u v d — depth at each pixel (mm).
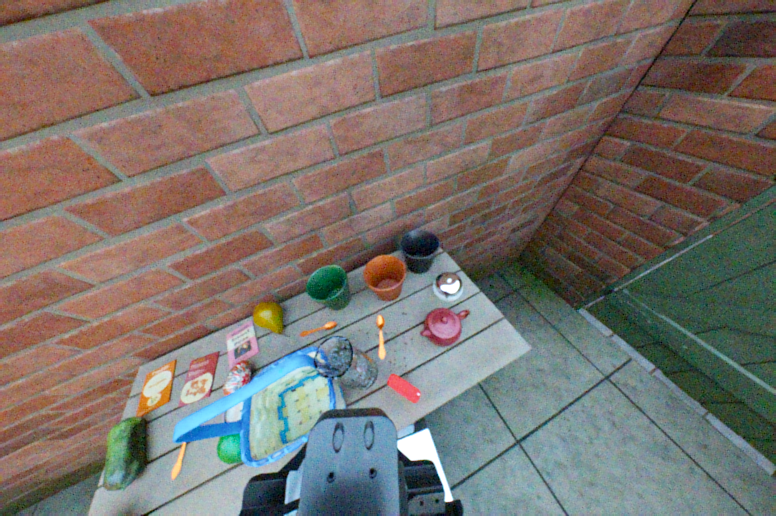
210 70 246
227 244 424
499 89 434
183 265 413
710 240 620
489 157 574
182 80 242
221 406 257
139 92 236
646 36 497
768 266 545
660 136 626
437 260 637
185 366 531
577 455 806
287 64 274
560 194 963
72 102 218
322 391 448
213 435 292
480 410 948
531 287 1302
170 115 259
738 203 549
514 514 734
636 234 782
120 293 397
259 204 395
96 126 239
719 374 708
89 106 225
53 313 368
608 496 727
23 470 695
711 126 536
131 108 242
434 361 457
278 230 453
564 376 980
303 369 431
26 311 345
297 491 151
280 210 423
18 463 652
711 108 525
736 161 524
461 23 322
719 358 692
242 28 234
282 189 394
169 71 233
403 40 308
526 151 625
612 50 484
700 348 728
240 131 303
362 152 411
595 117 648
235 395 265
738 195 542
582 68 485
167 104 252
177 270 415
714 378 724
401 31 298
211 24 222
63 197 268
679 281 723
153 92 238
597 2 387
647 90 611
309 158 374
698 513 671
